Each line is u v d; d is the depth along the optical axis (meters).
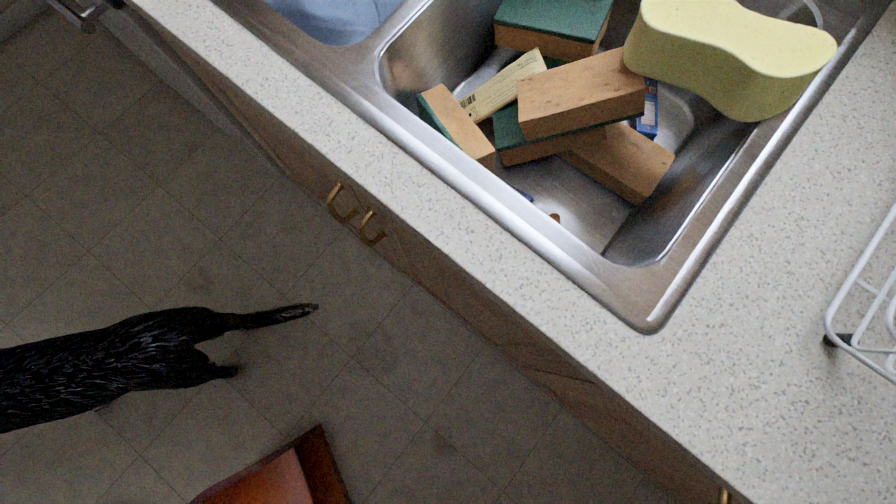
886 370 0.369
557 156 0.617
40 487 1.171
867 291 0.385
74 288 1.297
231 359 1.250
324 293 1.298
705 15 0.411
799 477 0.349
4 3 1.445
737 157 0.412
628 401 0.362
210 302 1.289
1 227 1.340
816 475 0.349
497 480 1.178
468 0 0.517
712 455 0.352
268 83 0.431
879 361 0.371
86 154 1.400
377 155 0.413
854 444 0.355
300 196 1.371
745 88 0.389
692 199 0.426
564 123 0.499
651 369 0.367
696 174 0.472
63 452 1.191
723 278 0.387
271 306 1.288
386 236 0.776
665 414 0.359
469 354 1.258
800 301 0.382
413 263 0.911
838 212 0.402
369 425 1.210
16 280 1.302
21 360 0.797
